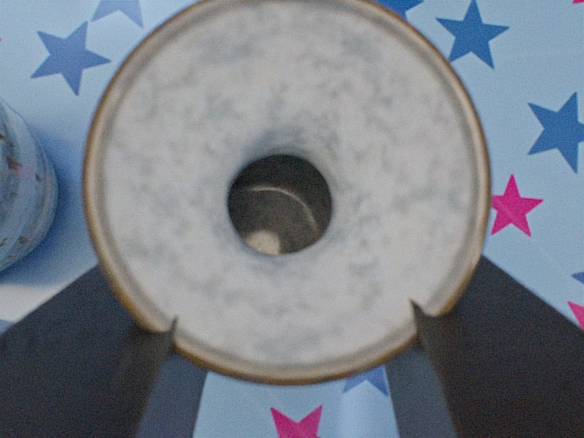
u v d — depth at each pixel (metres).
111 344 0.067
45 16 0.228
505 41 0.243
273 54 0.084
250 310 0.080
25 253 0.196
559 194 0.236
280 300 0.083
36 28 0.227
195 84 0.082
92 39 0.228
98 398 0.059
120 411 0.057
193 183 0.088
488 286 0.080
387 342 0.072
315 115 0.092
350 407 0.218
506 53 0.243
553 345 0.067
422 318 0.072
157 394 0.062
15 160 0.157
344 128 0.092
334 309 0.081
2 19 0.226
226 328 0.075
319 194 0.208
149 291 0.073
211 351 0.070
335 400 0.218
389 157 0.088
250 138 0.095
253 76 0.086
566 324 0.071
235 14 0.078
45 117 0.222
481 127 0.077
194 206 0.087
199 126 0.086
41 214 0.184
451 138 0.080
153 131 0.080
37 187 0.174
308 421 0.216
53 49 0.226
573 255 0.233
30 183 0.168
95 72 0.226
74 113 0.224
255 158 0.105
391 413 0.219
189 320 0.073
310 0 0.078
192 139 0.086
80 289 0.079
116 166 0.075
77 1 0.230
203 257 0.084
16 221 0.164
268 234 0.215
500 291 0.079
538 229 0.234
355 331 0.076
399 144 0.086
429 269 0.078
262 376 0.070
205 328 0.074
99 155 0.072
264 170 0.208
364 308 0.079
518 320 0.072
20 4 0.227
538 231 0.234
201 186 0.089
